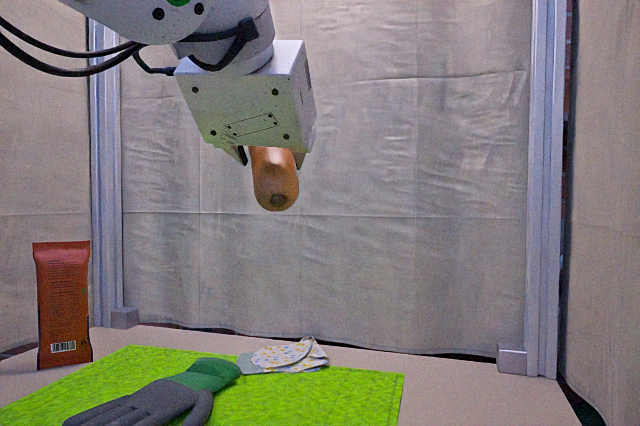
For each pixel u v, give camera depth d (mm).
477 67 716
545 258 646
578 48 617
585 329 577
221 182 863
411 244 738
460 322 744
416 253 738
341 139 775
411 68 733
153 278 913
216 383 580
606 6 527
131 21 231
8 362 697
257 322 830
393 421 513
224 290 874
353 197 771
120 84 902
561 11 619
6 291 745
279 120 410
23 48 755
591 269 564
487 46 706
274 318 825
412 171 736
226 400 564
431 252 739
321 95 787
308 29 792
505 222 704
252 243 826
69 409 538
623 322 427
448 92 732
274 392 587
